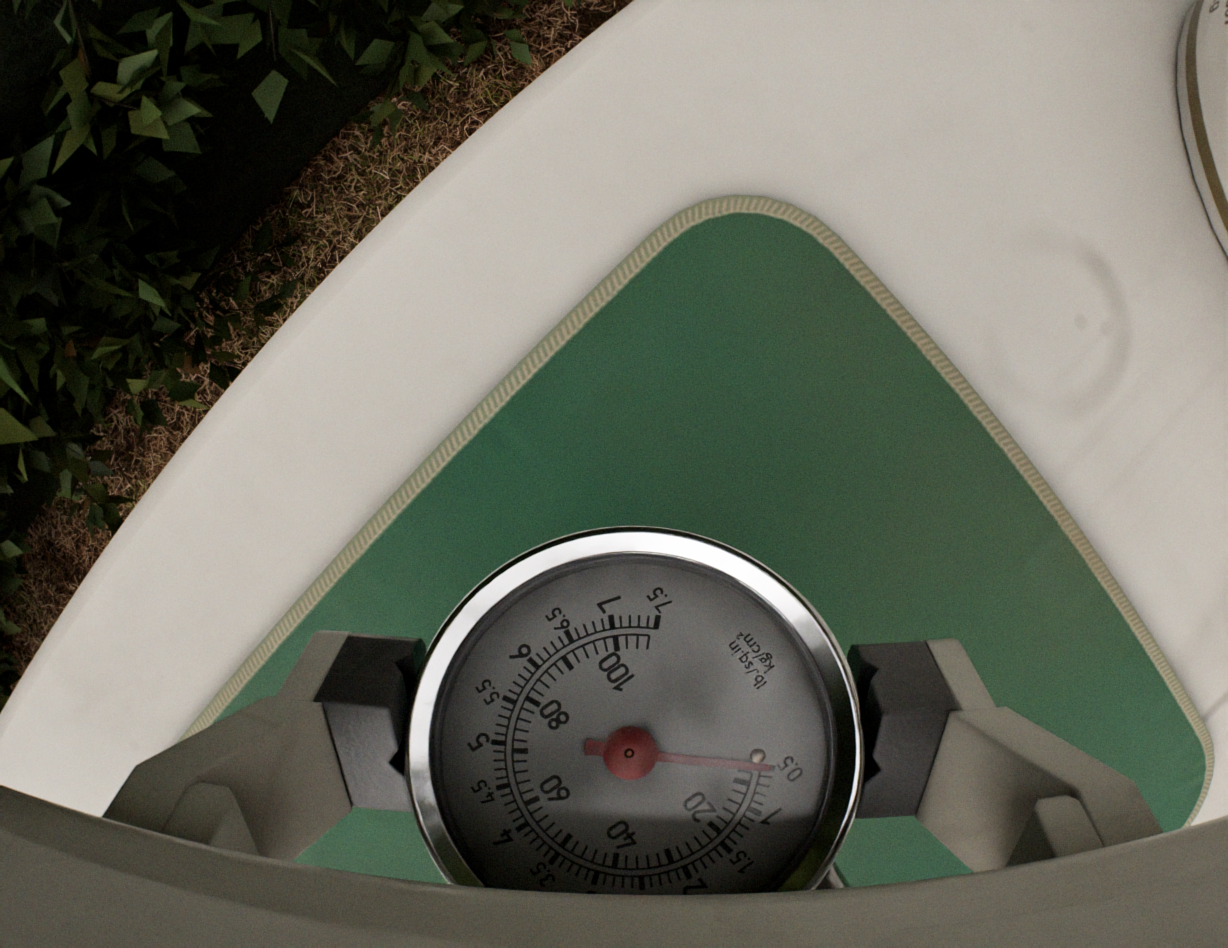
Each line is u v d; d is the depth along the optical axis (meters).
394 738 0.087
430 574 0.168
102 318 0.714
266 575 0.173
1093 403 0.160
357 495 0.170
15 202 0.422
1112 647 0.164
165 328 0.707
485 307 0.164
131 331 0.789
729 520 0.164
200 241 0.769
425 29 0.597
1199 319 0.156
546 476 0.164
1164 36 0.147
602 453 0.163
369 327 0.165
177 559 0.174
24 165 0.387
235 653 0.176
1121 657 0.164
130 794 0.065
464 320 0.164
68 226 0.459
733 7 0.153
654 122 0.157
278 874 0.052
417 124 0.875
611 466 0.163
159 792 0.066
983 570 0.163
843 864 0.173
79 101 0.359
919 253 0.158
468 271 0.163
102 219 0.587
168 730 0.180
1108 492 0.163
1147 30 0.147
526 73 0.861
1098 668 0.164
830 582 0.164
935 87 0.153
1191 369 0.158
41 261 0.444
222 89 0.584
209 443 0.170
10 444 0.638
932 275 0.159
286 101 0.682
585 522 0.165
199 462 0.171
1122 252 0.156
